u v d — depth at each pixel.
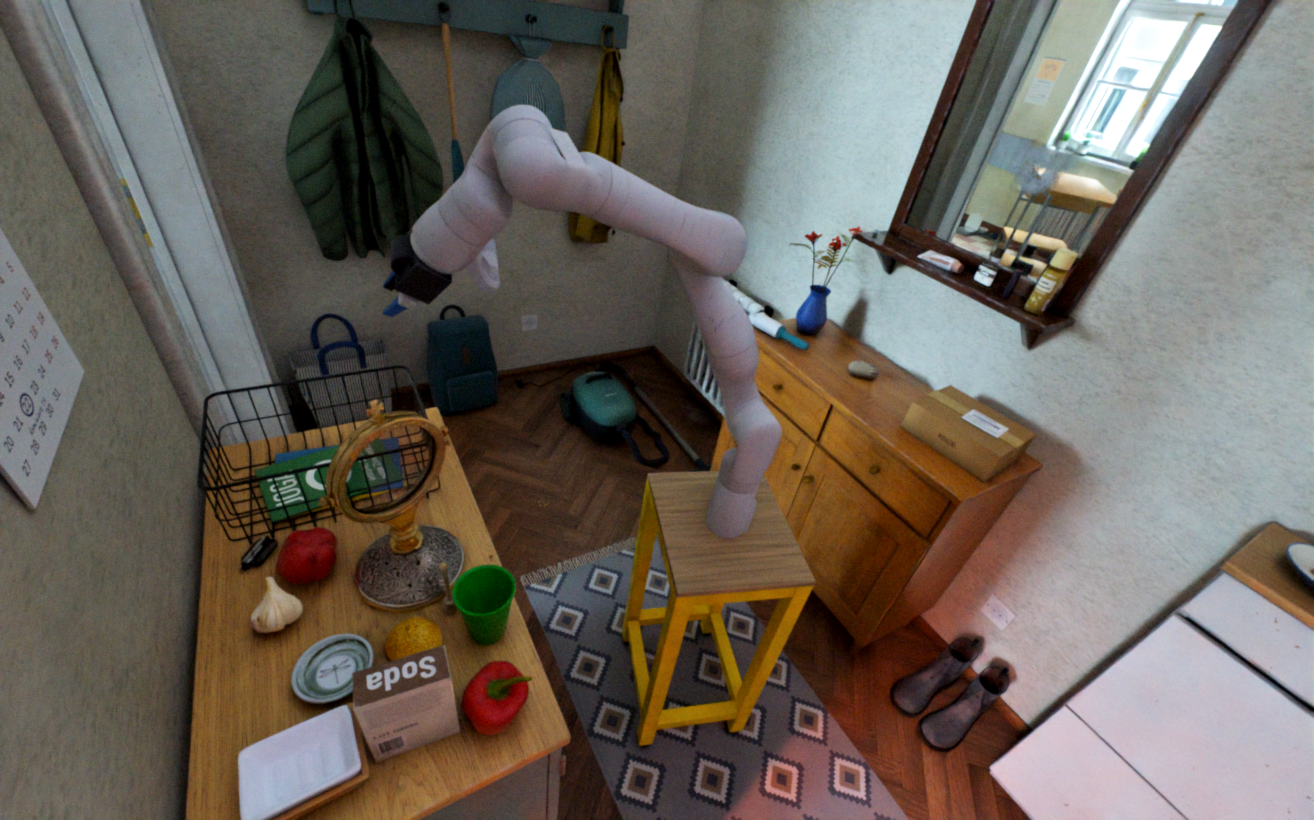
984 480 1.418
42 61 0.713
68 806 0.467
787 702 1.733
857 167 1.864
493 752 0.705
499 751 0.707
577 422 2.710
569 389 2.941
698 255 0.778
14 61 0.693
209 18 1.668
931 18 1.557
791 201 2.151
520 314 2.773
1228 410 1.195
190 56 1.695
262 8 1.711
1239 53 1.074
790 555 1.245
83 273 0.743
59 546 0.542
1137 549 1.394
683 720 1.512
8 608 0.453
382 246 2.275
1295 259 1.067
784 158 2.136
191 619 0.826
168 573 0.784
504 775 0.701
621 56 2.303
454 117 2.018
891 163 1.754
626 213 0.688
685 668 1.776
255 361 2.013
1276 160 1.062
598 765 1.526
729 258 0.809
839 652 1.905
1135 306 1.296
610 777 1.504
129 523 0.702
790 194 2.148
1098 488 1.441
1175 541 1.323
